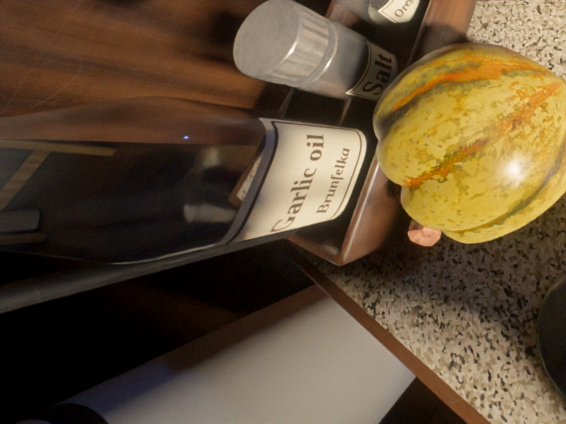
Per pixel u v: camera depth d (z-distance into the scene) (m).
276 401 0.411
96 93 0.259
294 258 0.197
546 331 0.144
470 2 0.201
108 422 0.318
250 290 1.040
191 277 1.120
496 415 0.144
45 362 1.197
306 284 0.990
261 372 0.423
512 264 0.160
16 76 0.222
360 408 0.511
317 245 0.144
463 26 0.199
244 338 0.457
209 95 0.332
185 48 0.299
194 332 1.054
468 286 0.163
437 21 0.169
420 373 0.159
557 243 0.157
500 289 0.159
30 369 1.208
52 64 0.234
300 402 0.432
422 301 0.167
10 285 0.078
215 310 1.055
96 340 1.159
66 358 1.174
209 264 1.114
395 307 0.170
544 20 0.194
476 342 0.155
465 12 0.197
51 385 1.158
